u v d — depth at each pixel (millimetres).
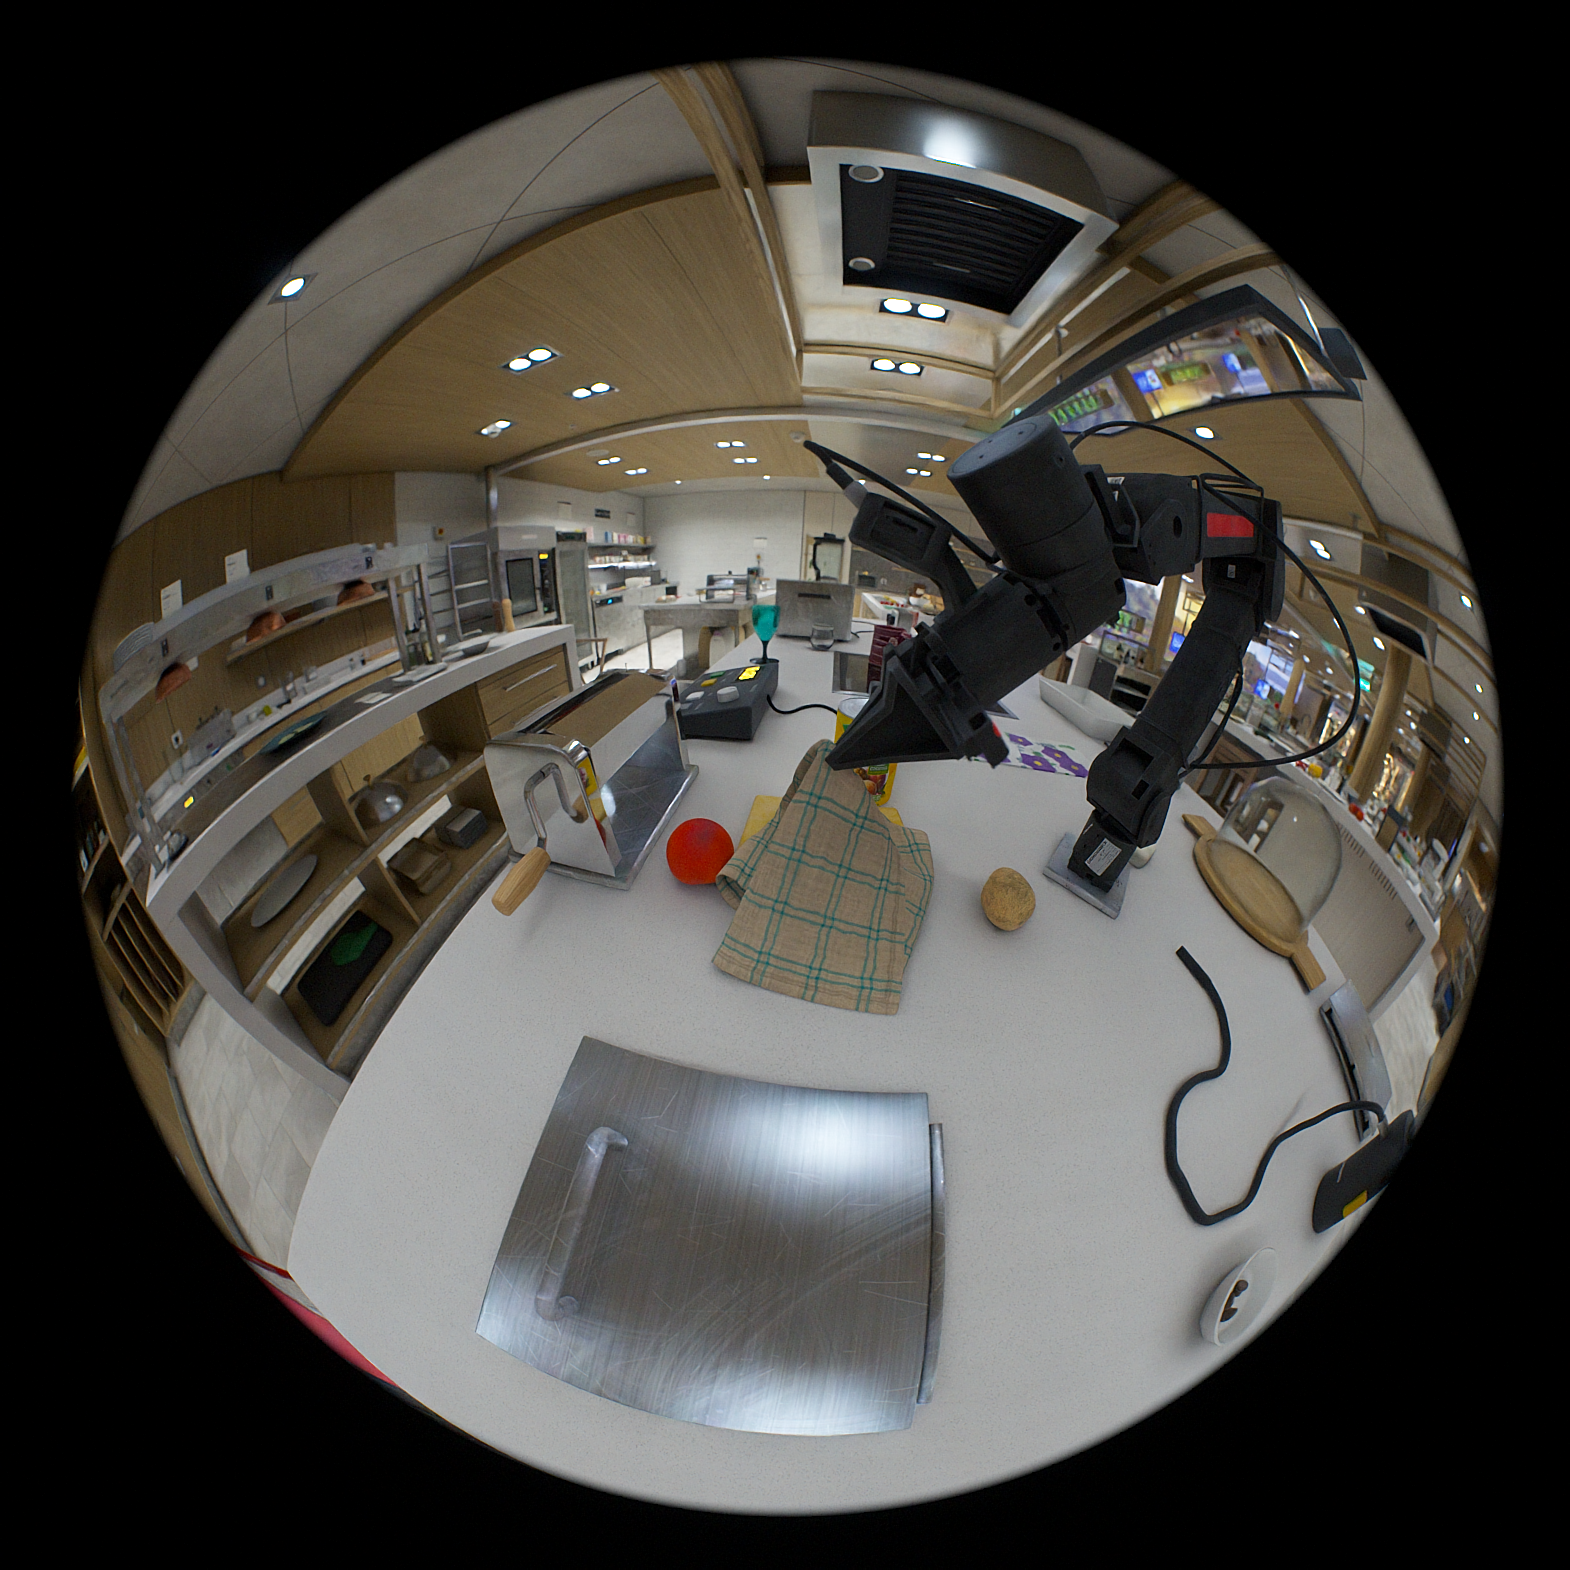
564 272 382
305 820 1072
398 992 798
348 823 693
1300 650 2420
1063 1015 200
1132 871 325
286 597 348
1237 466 616
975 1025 204
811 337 1063
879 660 956
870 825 254
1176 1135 94
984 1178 120
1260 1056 104
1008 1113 150
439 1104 117
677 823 375
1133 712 3158
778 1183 124
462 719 1230
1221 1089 105
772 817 375
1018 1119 146
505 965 214
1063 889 309
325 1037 451
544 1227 81
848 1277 80
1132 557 124
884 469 3311
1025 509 116
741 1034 202
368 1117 83
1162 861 337
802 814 244
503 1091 141
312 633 1172
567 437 2045
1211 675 185
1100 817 297
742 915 247
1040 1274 60
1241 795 1397
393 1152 76
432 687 921
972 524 5092
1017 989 224
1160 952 229
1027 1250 76
